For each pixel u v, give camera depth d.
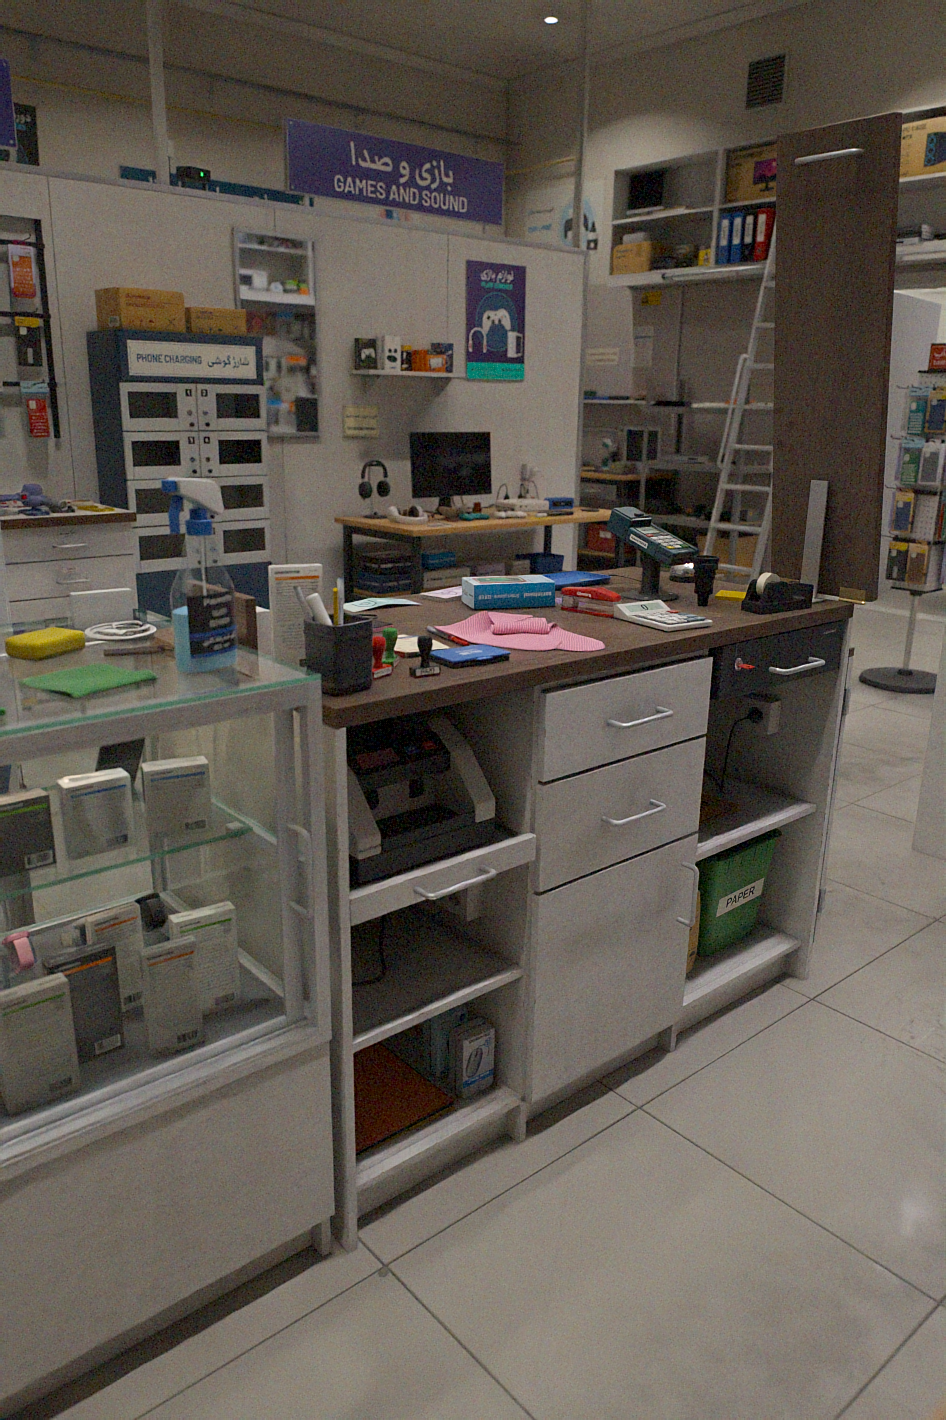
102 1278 1.337
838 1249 1.652
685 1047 2.175
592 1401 1.390
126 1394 1.386
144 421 4.142
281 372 4.810
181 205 4.345
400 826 1.640
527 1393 1.400
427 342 5.318
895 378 7.061
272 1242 1.519
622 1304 1.544
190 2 6.827
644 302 7.985
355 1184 1.600
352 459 5.188
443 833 1.620
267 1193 1.491
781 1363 1.450
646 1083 2.056
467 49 7.823
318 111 7.610
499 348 5.620
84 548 3.818
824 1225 1.701
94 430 4.311
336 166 4.795
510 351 5.675
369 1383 1.410
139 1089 1.334
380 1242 1.652
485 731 1.746
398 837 1.559
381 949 1.790
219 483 4.414
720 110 7.199
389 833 1.613
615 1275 1.596
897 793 3.648
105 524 3.848
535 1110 1.951
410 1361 1.444
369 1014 1.637
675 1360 1.453
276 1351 1.455
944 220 6.188
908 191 6.317
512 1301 1.546
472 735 1.774
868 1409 1.382
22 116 6.358
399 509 5.447
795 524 2.240
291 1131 1.493
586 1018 1.900
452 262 5.304
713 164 7.303
